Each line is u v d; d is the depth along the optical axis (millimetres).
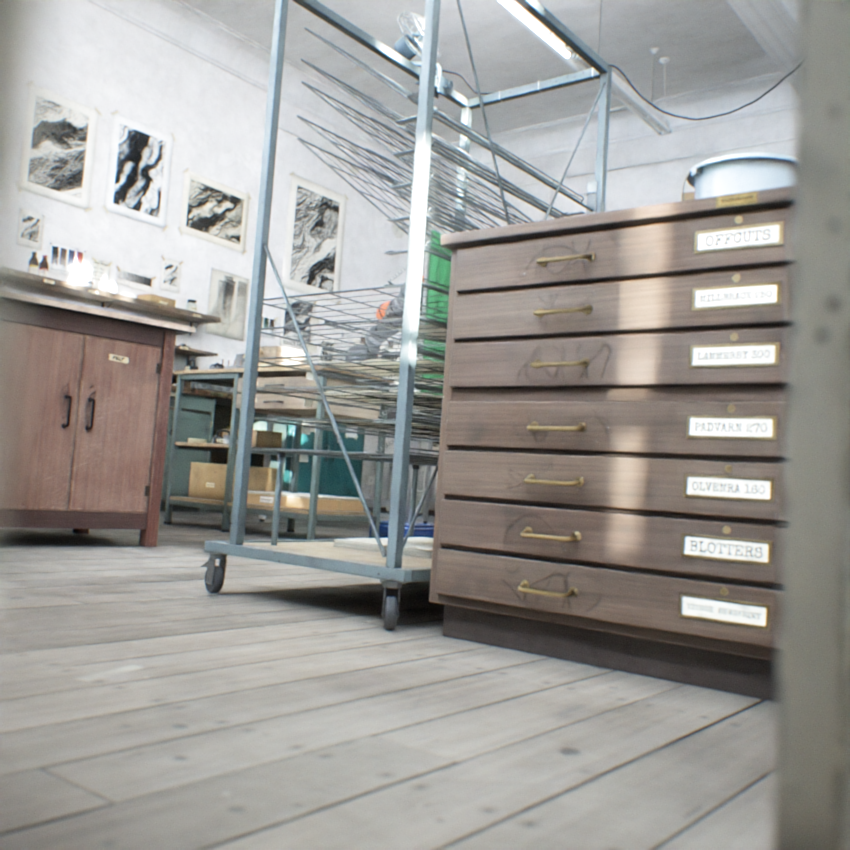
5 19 93
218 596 2415
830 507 380
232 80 7762
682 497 1677
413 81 8195
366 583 2953
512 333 1947
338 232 8797
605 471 1779
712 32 6976
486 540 1931
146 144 7082
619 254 1811
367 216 9133
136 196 7009
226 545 2429
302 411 4993
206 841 827
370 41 2831
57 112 6497
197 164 7472
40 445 3396
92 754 1049
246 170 7885
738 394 1652
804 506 386
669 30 6991
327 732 1207
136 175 7012
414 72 3006
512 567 1884
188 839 829
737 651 1604
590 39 7215
